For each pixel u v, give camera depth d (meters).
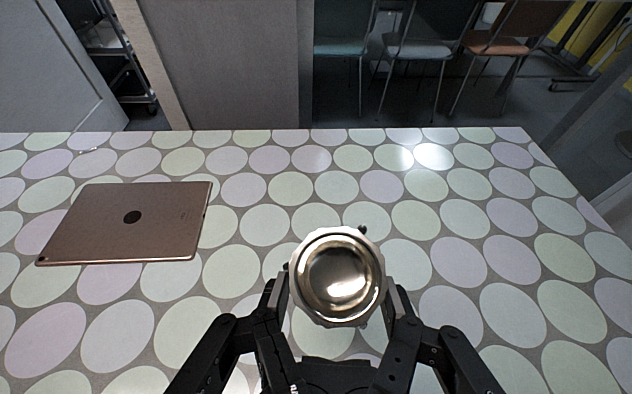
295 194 0.496
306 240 0.170
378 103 2.153
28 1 1.223
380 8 2.269
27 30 1.219
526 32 1.628
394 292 0.158
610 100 2.278
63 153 0.549
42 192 0.483
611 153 1.832
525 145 0.605
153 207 0.461
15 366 0.316
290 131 0.615
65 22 1.397
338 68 2.517
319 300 0.191
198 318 0.355
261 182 0.512
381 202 0.489
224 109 0.732
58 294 0.370
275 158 0.556
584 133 1.969
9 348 0.328
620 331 0.359
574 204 0.498
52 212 0.456
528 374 0.325
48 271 0.391
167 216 0.450
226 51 0.614
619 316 0.372
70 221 0.438
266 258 0.413
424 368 0.326
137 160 0.541
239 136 0.598
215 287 0.382
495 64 2.660
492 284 0.396
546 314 0.371
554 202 0.500
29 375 0.311
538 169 0.556
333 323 0.157
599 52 2.467
